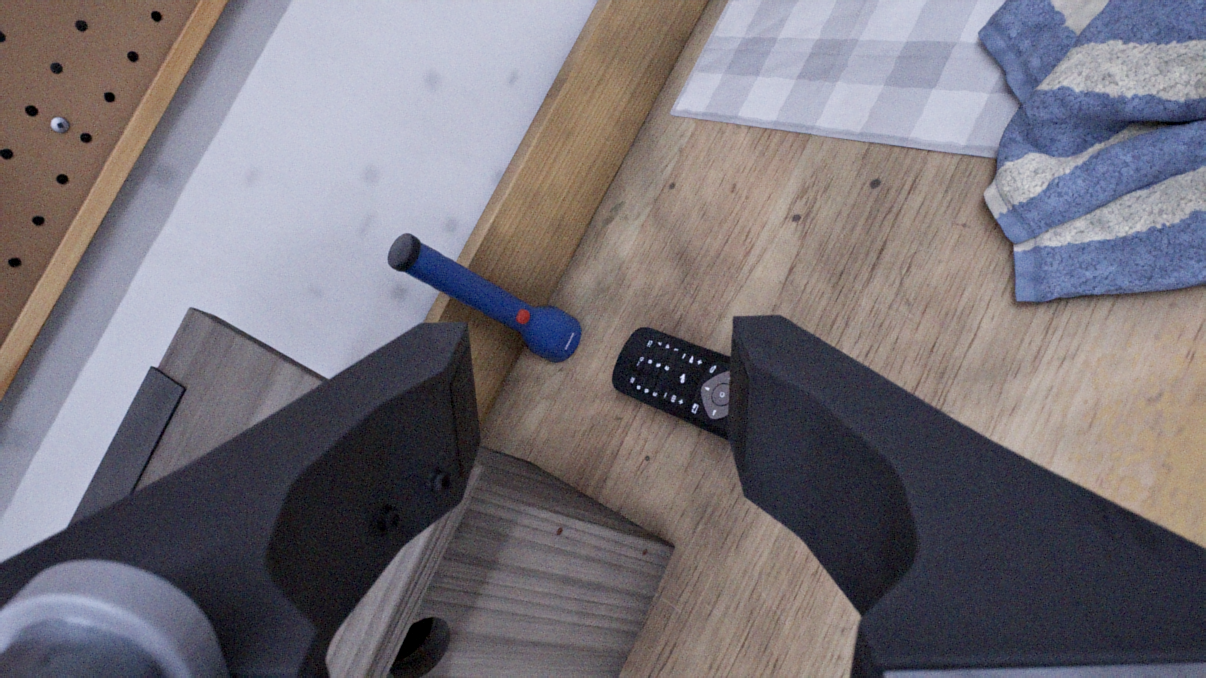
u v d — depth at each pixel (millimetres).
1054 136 382
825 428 100
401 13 487
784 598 403
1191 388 326
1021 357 374
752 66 569
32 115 376
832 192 482
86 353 425
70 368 422
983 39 439
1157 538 72
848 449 95
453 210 560
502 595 358
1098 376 349
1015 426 364
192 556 73
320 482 91
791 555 410
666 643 436
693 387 466
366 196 510
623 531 419
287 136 463
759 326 126
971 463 85
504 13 538
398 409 106
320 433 95
